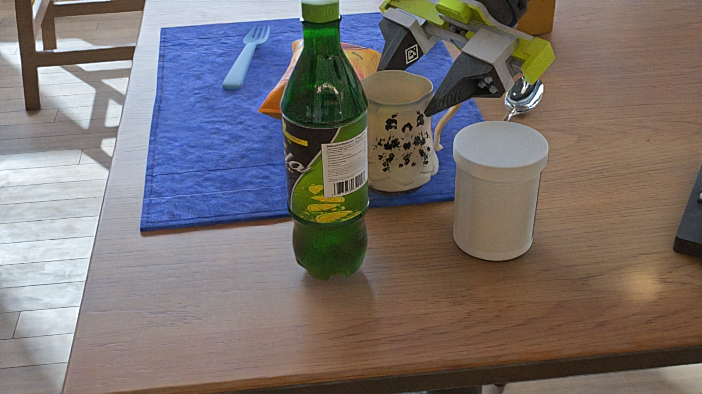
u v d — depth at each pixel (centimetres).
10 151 236.0
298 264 71.6
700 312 65.7
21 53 246.0
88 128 245.7
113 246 74.2
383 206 78.2
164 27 112.5
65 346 172.3
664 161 83.6
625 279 69.1
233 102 94.7
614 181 80.9
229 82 97.4
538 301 67.1
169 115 92.6
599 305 66.6
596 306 66.5
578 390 159.6
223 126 90.3
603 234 74.1
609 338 63.6
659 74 99.0
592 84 97.3
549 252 72.2
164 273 71.0
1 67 280.6
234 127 90.1
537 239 73.7
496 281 69.2
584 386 160.4
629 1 117.4
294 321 65.8
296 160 62.8
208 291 69.0
